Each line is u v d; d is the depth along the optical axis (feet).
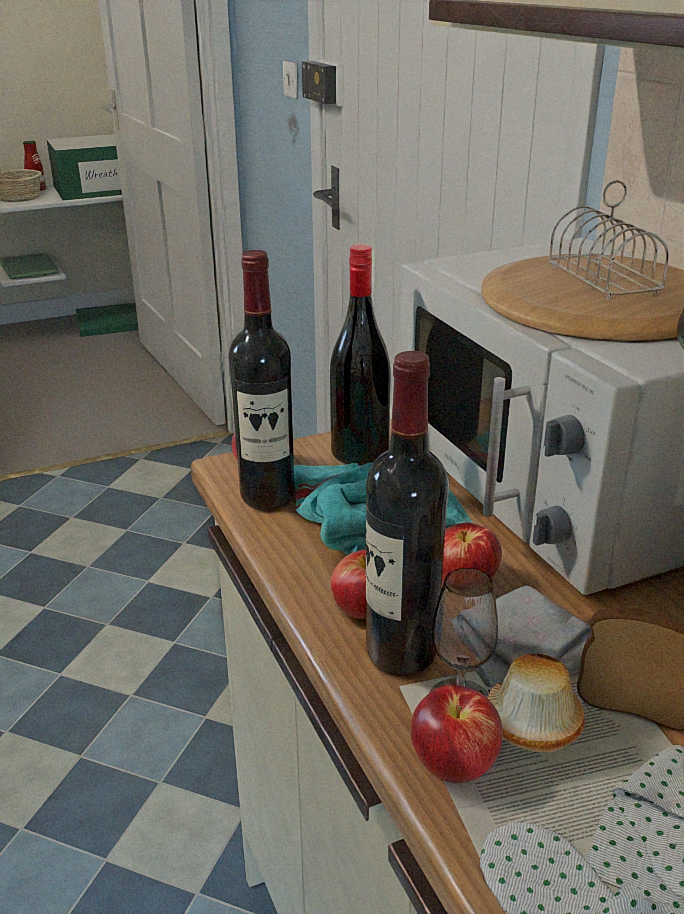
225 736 6.617
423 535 2.603
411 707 2.763
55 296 14.311
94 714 6.819
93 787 6.218
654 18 2.403
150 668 7.257
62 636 7.608
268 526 3.650
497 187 5.176
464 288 3.626
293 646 3.124
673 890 2.181
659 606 3.184
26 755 6.472
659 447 2.965
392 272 6.638
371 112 6.430
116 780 6.270
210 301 10.228
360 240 7.039
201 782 6.249
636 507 3.053
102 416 11.268
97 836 5.870
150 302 12.520
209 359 10.575
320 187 7.459
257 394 3.471
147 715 6.807
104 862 5.701
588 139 4.335
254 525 3.657
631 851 2.300
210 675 7.182
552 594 3.249
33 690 7.048
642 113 3.977
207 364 10.690
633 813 2.387
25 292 14.095
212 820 5.973
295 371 9.086
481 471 3.642
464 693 2.521
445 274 3.803
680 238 3.920
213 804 6.086
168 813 6.024
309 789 3.658
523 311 3.231
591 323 3.108
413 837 2.397
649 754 2.594
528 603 3.091
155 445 10.558
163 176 10.514
